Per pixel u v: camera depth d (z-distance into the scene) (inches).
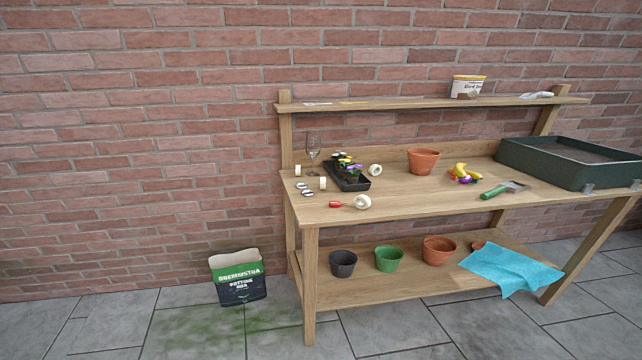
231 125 47.44
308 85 45.65
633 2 45.81
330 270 56.03
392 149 51.89
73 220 52.81
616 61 51.51
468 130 55.02
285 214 56.55
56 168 46.83
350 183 42.73
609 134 61.23
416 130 53.41
